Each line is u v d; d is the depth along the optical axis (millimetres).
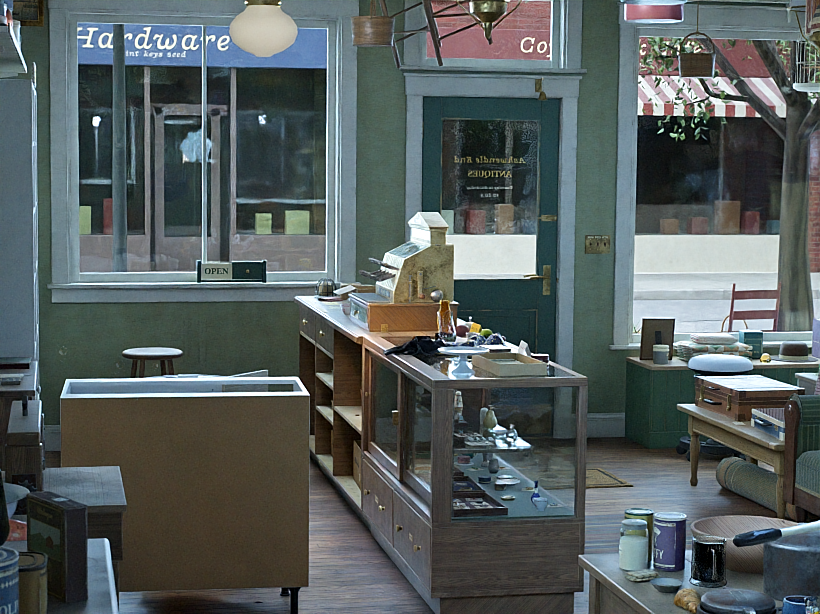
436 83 10196
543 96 10218
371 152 10179
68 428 6159
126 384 6592
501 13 6639
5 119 7228
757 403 8586
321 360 9270
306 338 9620
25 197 7275
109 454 6191
